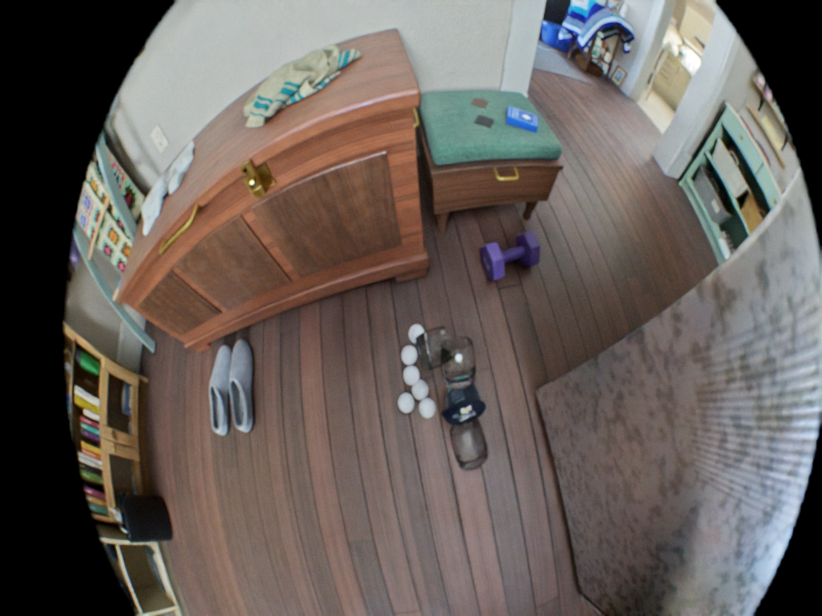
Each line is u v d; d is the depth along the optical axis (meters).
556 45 1.670
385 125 0.331
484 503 0.581
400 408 0.617
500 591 0.505
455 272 0.761
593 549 0.395
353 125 0.312
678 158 0.919
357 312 0.719
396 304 0.728
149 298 0.309
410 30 0.475
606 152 1.031
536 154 0.557
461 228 0.810
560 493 0.584
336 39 0.427
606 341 0.711
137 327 0.487
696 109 0.550
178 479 0.496
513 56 0.579
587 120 1.128
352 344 0.691
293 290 0.617
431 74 0.632
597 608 0.364
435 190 0.608
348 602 0.477
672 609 0.123
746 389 0.086
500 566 0.528
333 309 0.720
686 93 0.566
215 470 0.545
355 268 0.633
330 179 0.379
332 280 0.639
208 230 0.323
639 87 1.337
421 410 0.612
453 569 0.527
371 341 0.695
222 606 0.359
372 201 0.458
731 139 0.479
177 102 0.216
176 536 0.399
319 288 0.635
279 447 0.597
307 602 0.459
